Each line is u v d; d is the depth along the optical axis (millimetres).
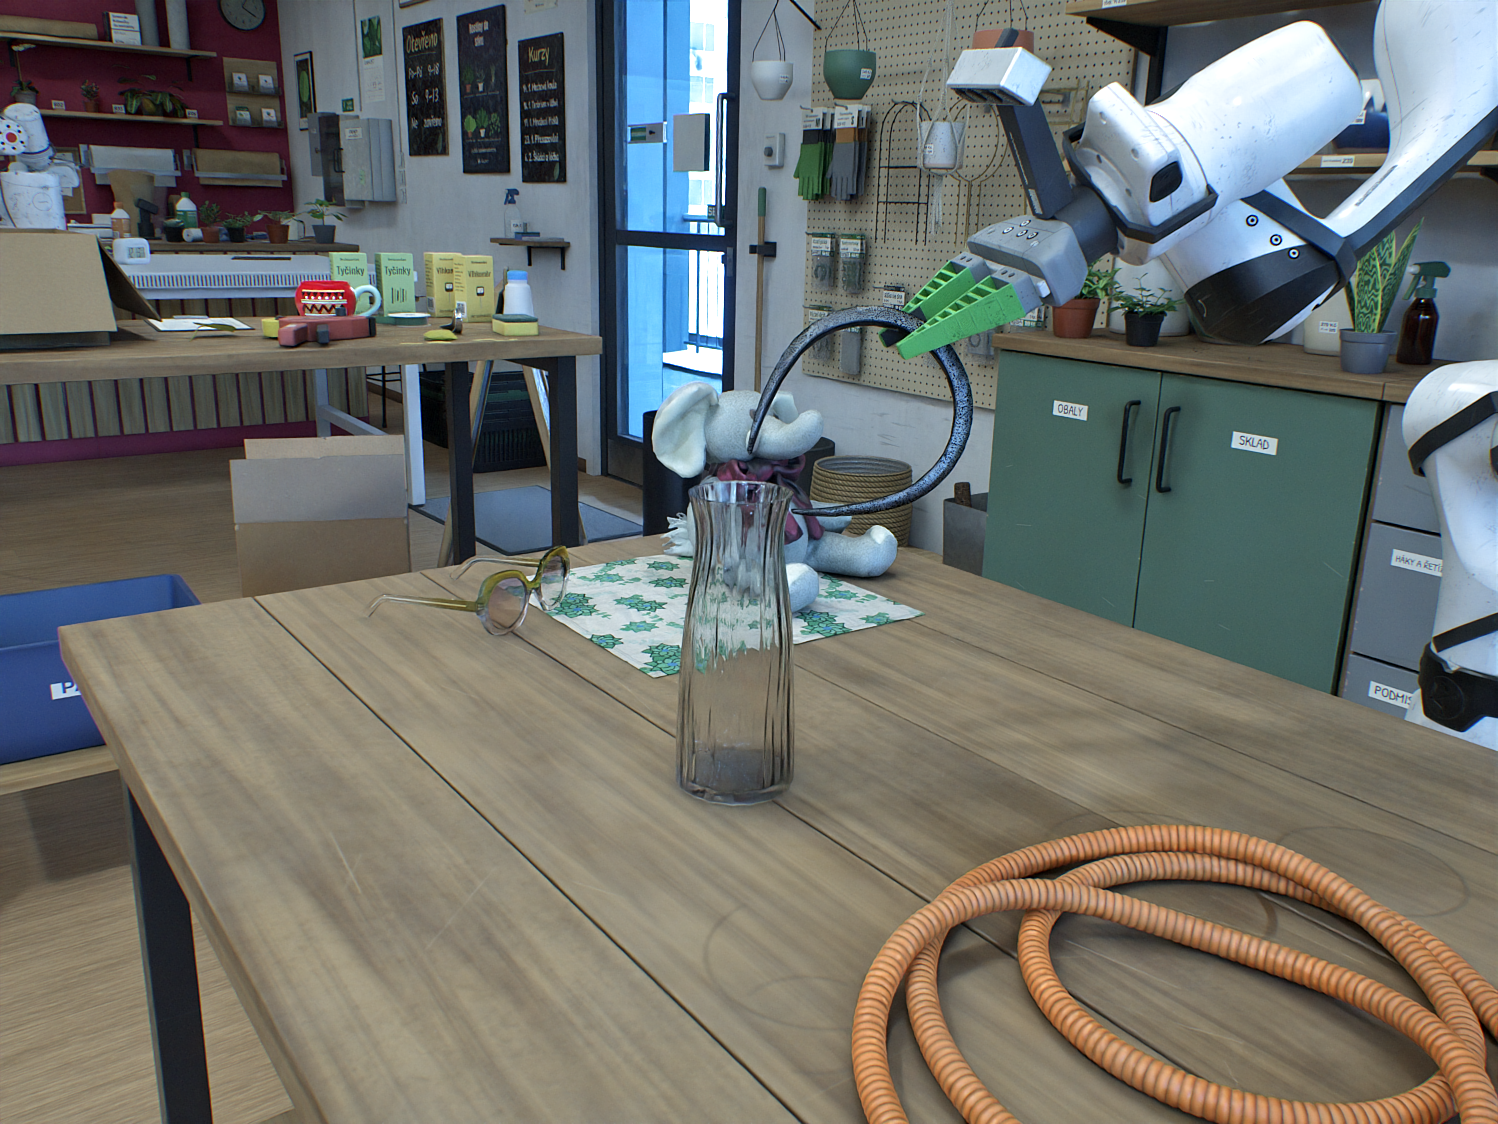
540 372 3502
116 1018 1770
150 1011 1193
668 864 735
